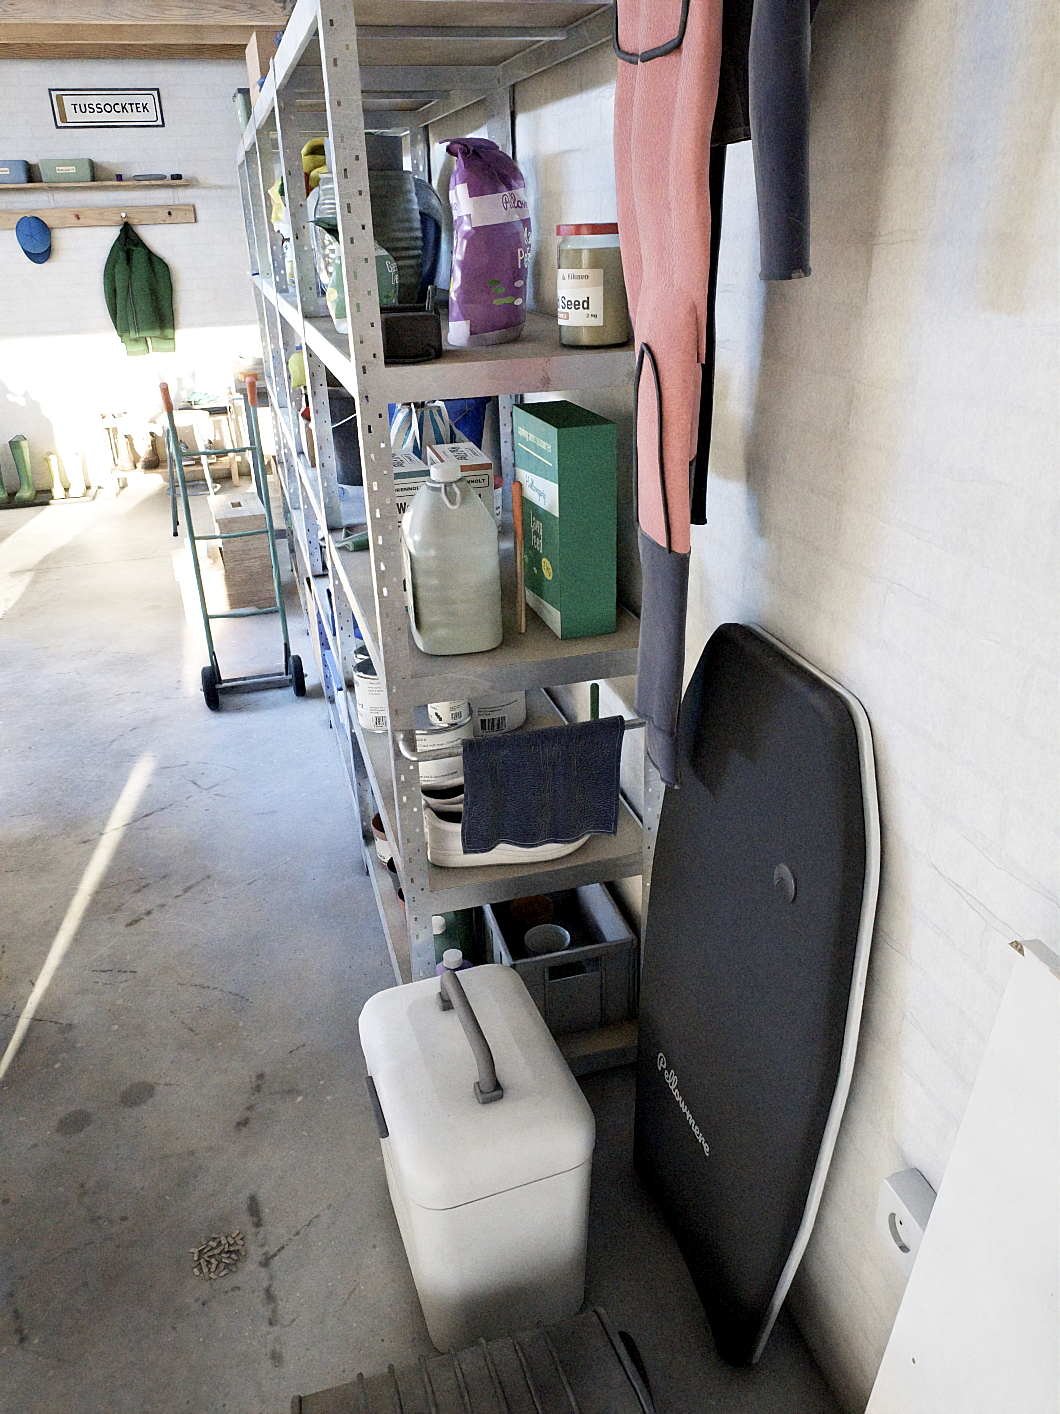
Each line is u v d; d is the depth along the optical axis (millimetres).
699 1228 1549
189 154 6187
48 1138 1936
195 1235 1740
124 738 3449
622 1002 2015
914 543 1014
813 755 1151
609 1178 1816
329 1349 1557
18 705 3717
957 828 1013
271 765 3244
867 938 1152
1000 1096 845
